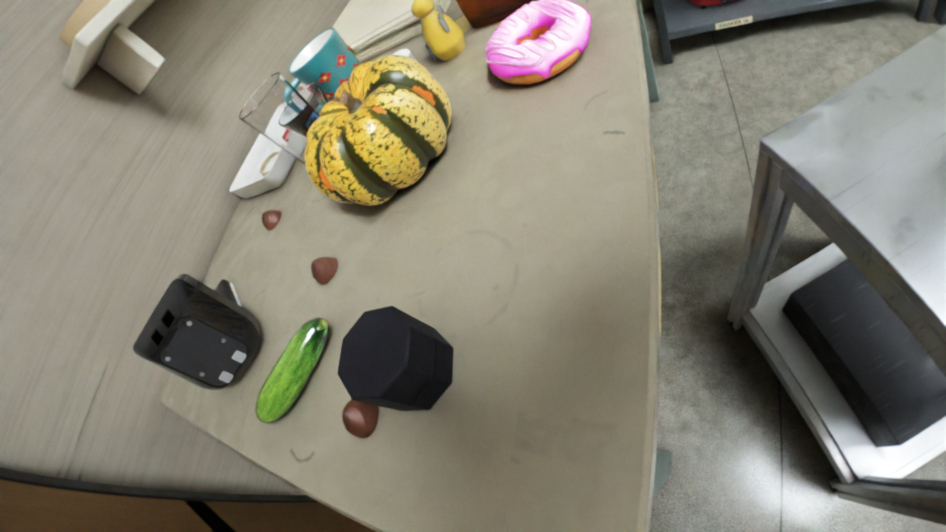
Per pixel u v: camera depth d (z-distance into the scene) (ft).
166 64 1.568
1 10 0.944
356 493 0.752
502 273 0.828
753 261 1.840
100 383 1.290
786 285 2.376
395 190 1.118
